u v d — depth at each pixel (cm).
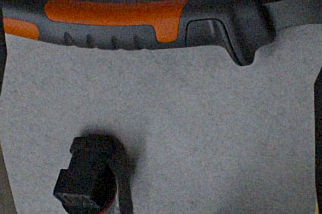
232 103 25.6
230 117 26.0
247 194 28.0
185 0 22.6
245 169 27.2
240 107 25.5
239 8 21.1
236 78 24.9
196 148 27.7
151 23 22.3
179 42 22.5
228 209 29.0
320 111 8.4
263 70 24.1
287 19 21.1
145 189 30.5
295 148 25.5
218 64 24.8
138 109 27.8
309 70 23.3
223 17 21.2
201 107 26.4
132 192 31.0
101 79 27.8
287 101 24.5
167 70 26.0
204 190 28.9
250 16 21.0
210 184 28.6
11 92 30.6
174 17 22.0
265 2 21.3
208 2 21.7
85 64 27.7
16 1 24.0
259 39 21.5
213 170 28.0
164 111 27.3
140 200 31.1
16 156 33.3
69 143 30.9
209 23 21.6
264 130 25.7
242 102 25.4
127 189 31.0
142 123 28.2
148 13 22.4
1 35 8.0
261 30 21.1
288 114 24.8
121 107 28.2
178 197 29.9
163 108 27.2
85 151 29.0
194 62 25.3
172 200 30.1
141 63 26.4
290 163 26.0
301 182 26.4
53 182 33.1
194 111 26.6
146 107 27.6
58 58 28.1
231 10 21.1
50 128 30.9
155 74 26.4
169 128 27.7
